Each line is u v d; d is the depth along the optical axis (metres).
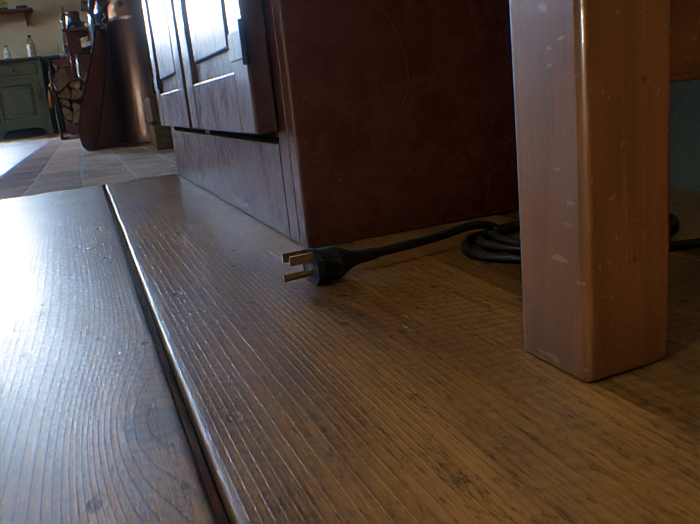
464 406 0.265
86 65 4.674
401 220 0.581
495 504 0.202
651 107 0.253
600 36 0.238
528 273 0.292
